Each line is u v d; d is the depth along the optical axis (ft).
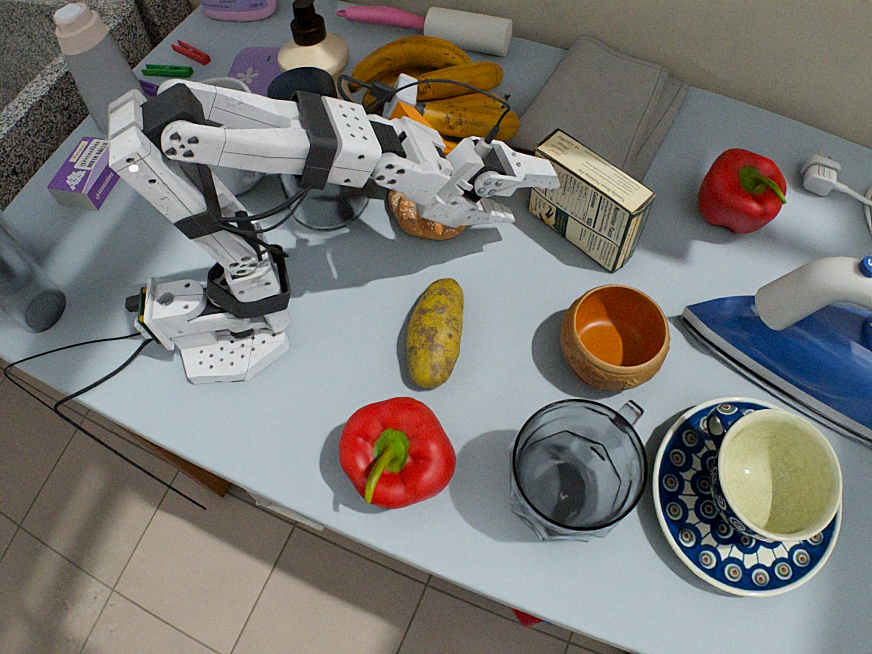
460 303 1.690
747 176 1.746
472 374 1.682
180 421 1.632
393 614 3.756
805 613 1.338
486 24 2.231
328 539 3.996
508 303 1.788
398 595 3.813
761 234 1.896
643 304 1.629
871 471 1.503
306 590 3.835
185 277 1.864
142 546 3.972
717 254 1.859
